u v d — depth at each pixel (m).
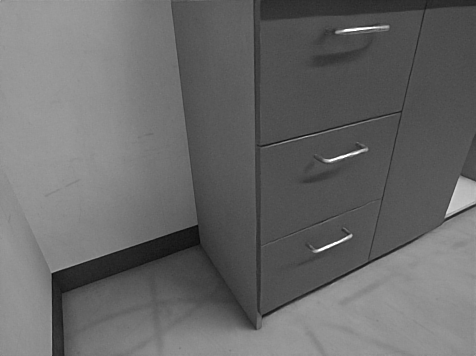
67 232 1.014
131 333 0.955
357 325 0.952
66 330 0.970
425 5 0.682
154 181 1.083
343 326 0.951
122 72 0.890
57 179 0.930
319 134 0.694
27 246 0.863
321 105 0.661
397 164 0.888
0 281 0.615
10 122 0.815
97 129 0.923
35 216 0.945
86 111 0.889
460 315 0.969
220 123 0.780
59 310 0.993
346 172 0.795
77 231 1.029
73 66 0.827
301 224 0.799
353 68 0.659
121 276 1.158
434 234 1.299
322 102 0.659
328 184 0.782
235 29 0.596
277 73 0.578
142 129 0.987
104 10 0.807
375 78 0.702
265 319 0.982
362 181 0.844
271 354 0.884
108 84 0.886
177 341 0.927
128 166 1.017
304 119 0.656
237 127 0.700
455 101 0.891
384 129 0.794
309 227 0.822
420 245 1.245
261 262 0.789
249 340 0.923
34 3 0.738
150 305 1.042
